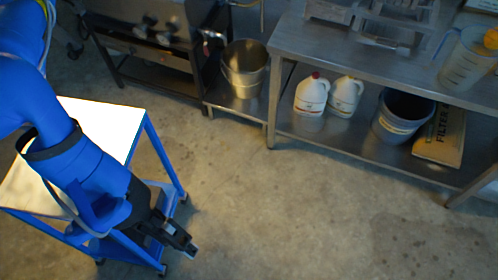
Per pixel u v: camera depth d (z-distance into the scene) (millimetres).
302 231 1908
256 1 1812
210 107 2139
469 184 1739
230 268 1815
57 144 387
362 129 1963
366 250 1857
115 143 1170
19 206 1063
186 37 1726
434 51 1356
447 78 1233
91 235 416
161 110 2296
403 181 2049
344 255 1845
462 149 1783
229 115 2276
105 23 1835
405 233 1900
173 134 2208
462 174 1828
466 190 1750
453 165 1825
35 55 431
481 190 1784
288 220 1938
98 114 1227
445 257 1838
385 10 1462
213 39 1965
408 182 2046
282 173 2076
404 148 1904
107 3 1733
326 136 1942
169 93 2190
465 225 1920
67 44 2411
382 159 1872
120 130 1195
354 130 1960
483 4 1429
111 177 438
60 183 413
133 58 2304
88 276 1795
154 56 1916
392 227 1917
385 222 1931
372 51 1357
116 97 2349
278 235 1898
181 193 1862
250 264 1824
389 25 1420
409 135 1829
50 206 1063
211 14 1865
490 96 1251
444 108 1876
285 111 2023
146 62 2242
